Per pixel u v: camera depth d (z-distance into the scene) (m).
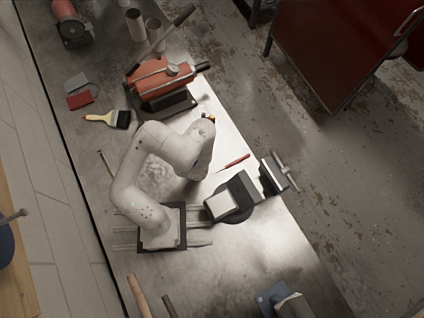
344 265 1.781
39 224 0.628
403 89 2.350
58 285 0.586
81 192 1.045
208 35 2.519
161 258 0.924
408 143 2.147
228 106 2.226
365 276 1.759
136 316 0.856
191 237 0.954
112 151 1.070
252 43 2.498
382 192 1.983
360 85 1.547
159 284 0.893
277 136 2.134
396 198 1.969
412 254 1.821
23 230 0.555
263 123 2.175
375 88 2.344
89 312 0.663
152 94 1.025
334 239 1.843
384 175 2.035
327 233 1.857
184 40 2.486
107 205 0.987
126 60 1.246
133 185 0.718
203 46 2.465
